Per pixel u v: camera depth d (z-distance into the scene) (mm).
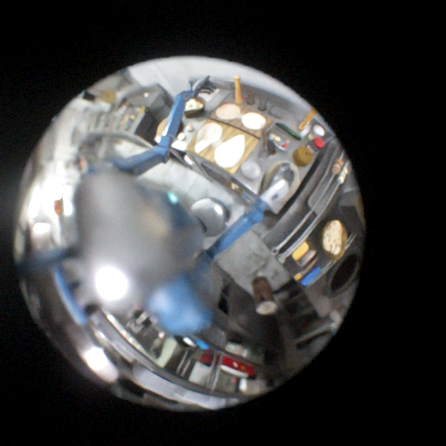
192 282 185
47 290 536
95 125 1133
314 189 242
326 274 263
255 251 1250
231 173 474
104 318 314
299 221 339
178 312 149
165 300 141
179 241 188
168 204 250
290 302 925
